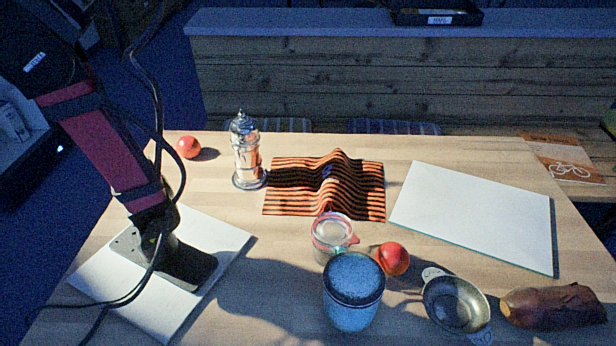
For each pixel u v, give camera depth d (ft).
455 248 2.045
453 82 4.373
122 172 1.472
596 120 4.644
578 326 1.592
